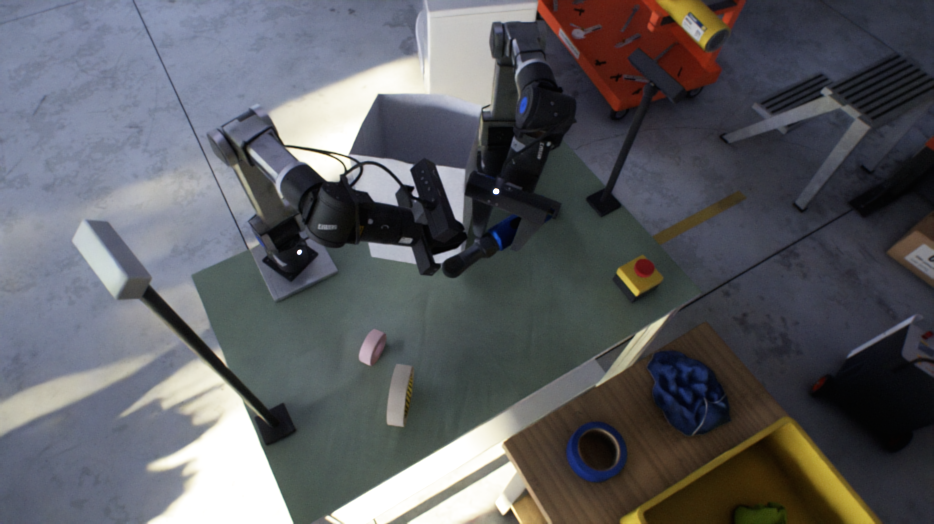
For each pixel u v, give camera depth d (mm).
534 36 918
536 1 1768
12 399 1976
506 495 1560
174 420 1939
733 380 1181
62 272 2236
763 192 2439
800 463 1028
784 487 1069
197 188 2449
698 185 2458
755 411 1148
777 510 1012
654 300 1193
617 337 1150
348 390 1095
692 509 1049
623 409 1150
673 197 2424
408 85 2772
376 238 761
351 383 1102
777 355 2058
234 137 810
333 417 1068
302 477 1013
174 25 3008
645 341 1418
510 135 1231
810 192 2304
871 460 1870
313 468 1021
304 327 1162
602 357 2055
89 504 1802
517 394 1091
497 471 1854
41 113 2679
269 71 2824
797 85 2431
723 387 1173
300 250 1170
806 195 2327
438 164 1172
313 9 3075
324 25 3006
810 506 1049
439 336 1152
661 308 1184
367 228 742
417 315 1176
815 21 3028
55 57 2880
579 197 1331
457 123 1069
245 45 2925
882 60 2160
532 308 1184
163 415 1947
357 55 2884
